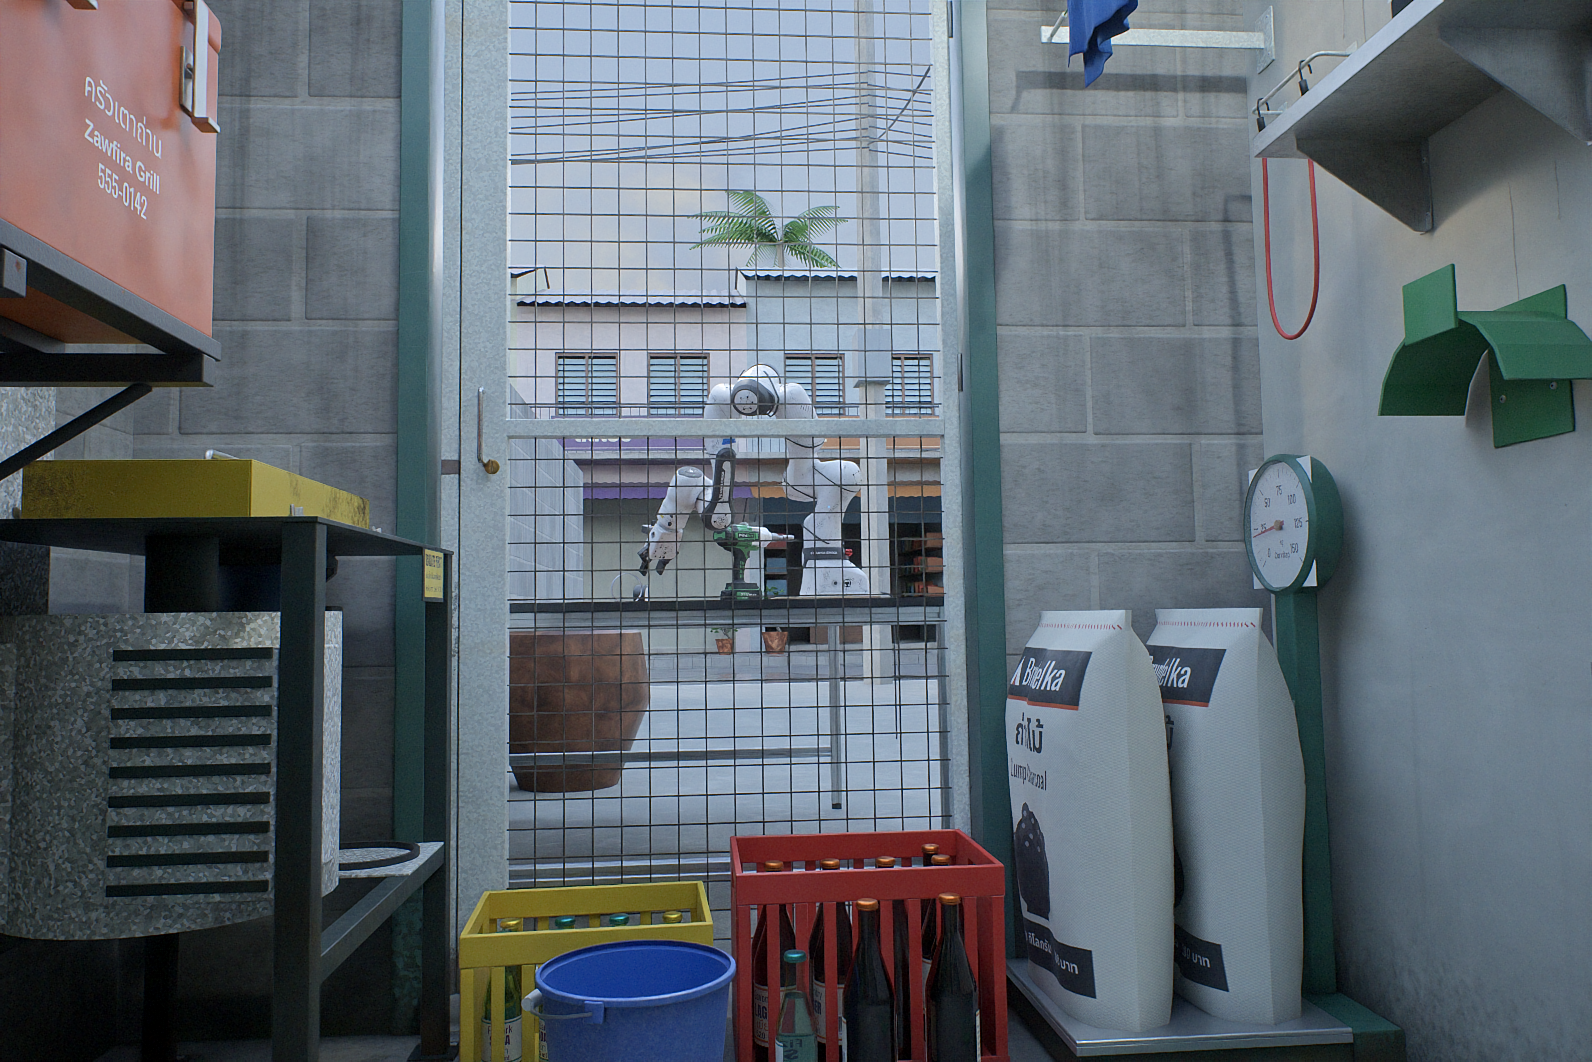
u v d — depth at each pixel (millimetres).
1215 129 2196
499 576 2044
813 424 2114
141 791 1205
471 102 2106
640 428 2086
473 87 2109
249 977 1928
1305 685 1873
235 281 2015
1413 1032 1718
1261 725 1717
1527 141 1466
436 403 2087
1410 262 1708
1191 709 1766
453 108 2103
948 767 2281
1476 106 1561
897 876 1717
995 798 2047
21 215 871
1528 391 1463
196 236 1177
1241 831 1711
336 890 1950
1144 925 1683
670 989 1618
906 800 4249
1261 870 1700
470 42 2115
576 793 4547
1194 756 1742
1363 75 1462
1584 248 1374
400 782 1962
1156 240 2168
